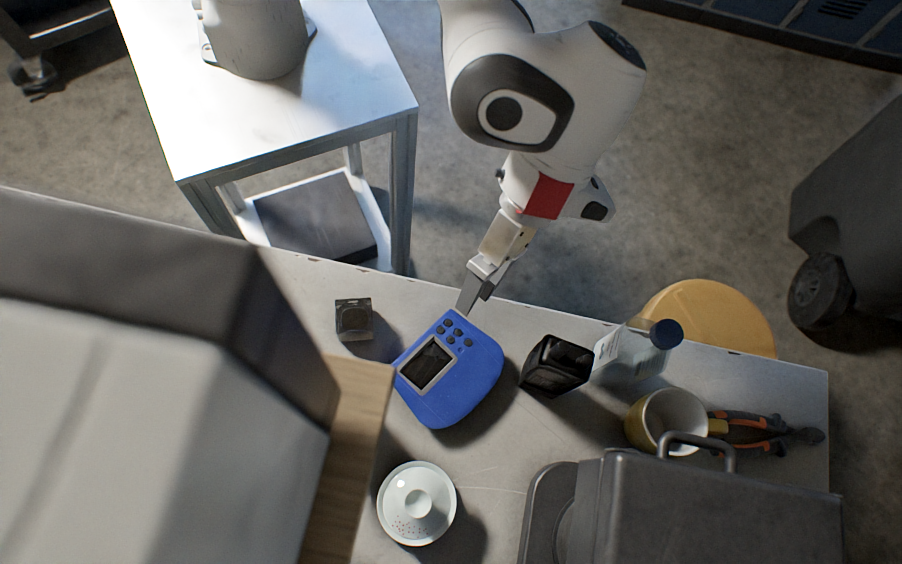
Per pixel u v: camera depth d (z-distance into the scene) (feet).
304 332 0.748
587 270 6.410
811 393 3.014
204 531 0.520
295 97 3.119
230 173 3.034
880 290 5.446
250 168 3.068
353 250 5.290
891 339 6.581
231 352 0.505
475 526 2.619
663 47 7.535
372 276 2.934
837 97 7.620
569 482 2.594
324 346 2.794
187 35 3.161
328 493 1.257
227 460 0.543
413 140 3.491
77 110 6.291
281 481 0.826
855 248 5.488
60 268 0.475
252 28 2.846
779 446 2.828
